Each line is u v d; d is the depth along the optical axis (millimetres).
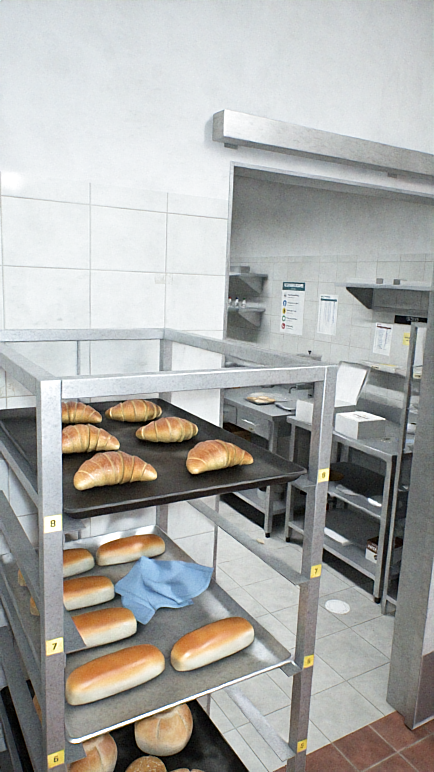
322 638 2909
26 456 929
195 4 1378
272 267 4887
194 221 1480
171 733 1188
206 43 1410
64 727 765
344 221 4101
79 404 1217
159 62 1359
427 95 1811
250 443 1061
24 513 1391
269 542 3952
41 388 667
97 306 1390
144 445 1086
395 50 1713
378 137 1741
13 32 1193
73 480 887
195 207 1475
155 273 1452
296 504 4129
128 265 1411
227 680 948
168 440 1085
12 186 1245
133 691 914
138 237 1411
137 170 1380
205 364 1575
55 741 761
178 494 799
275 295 4873
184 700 873
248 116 1436
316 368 875
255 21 1466
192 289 1513
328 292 4292
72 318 1365
